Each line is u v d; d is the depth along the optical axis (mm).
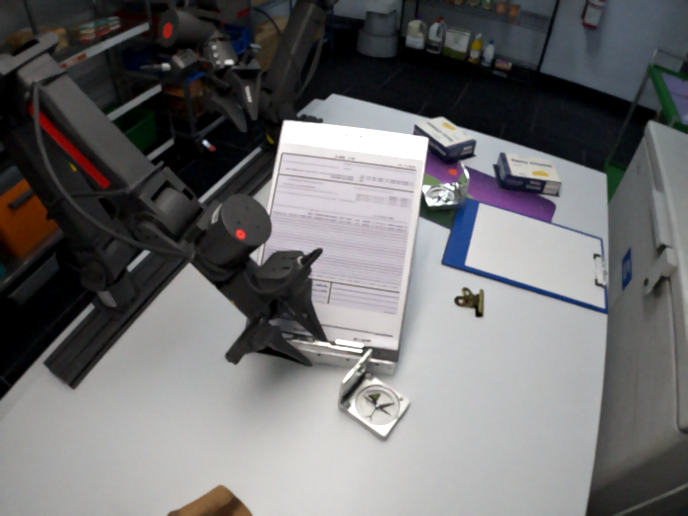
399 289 600
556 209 909
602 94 3377
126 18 2044
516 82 3533
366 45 3642
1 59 331
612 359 1049
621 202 1439
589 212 909
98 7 2017
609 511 900
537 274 764
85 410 546
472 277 759
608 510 899
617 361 1010
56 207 482
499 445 545
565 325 690
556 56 3372
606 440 882
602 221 889
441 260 779
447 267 774
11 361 1484
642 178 1273
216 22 663
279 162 637
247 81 663
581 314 707
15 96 368
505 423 568
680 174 1095
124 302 624
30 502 443
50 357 567
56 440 508
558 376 621
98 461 497
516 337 672
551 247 816
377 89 3234
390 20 3511
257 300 496
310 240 618
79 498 459
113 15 2070
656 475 719
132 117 2332
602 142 2905
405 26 3807
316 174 631
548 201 924
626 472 758
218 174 2389
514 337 671
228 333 656
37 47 365
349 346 590
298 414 571
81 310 1693
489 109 3113
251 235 445
